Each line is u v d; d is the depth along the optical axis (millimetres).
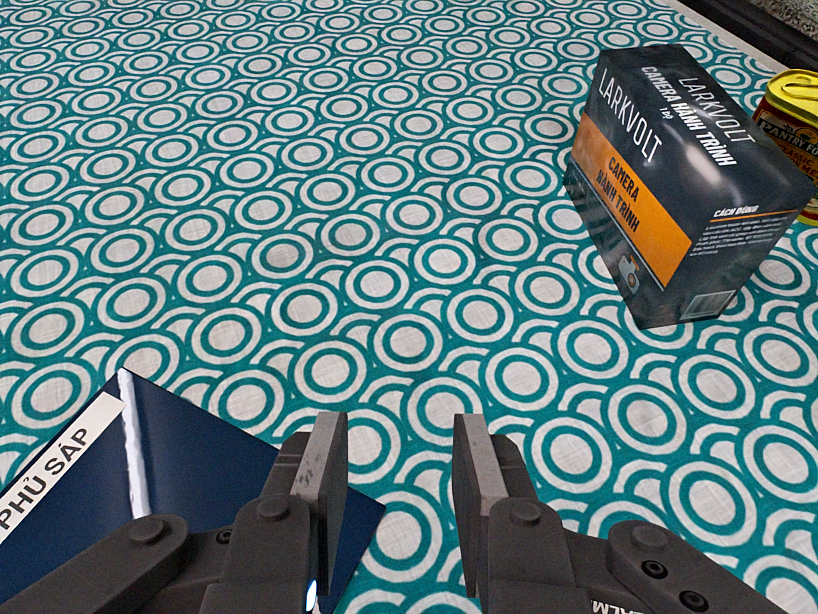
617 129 376
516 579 77
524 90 570
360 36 639
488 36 639
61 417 342
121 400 342
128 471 315
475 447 115
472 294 403
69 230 443
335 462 111
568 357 370
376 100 558
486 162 497
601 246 422
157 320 388
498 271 417
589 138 418
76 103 554
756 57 613
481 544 97
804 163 423
